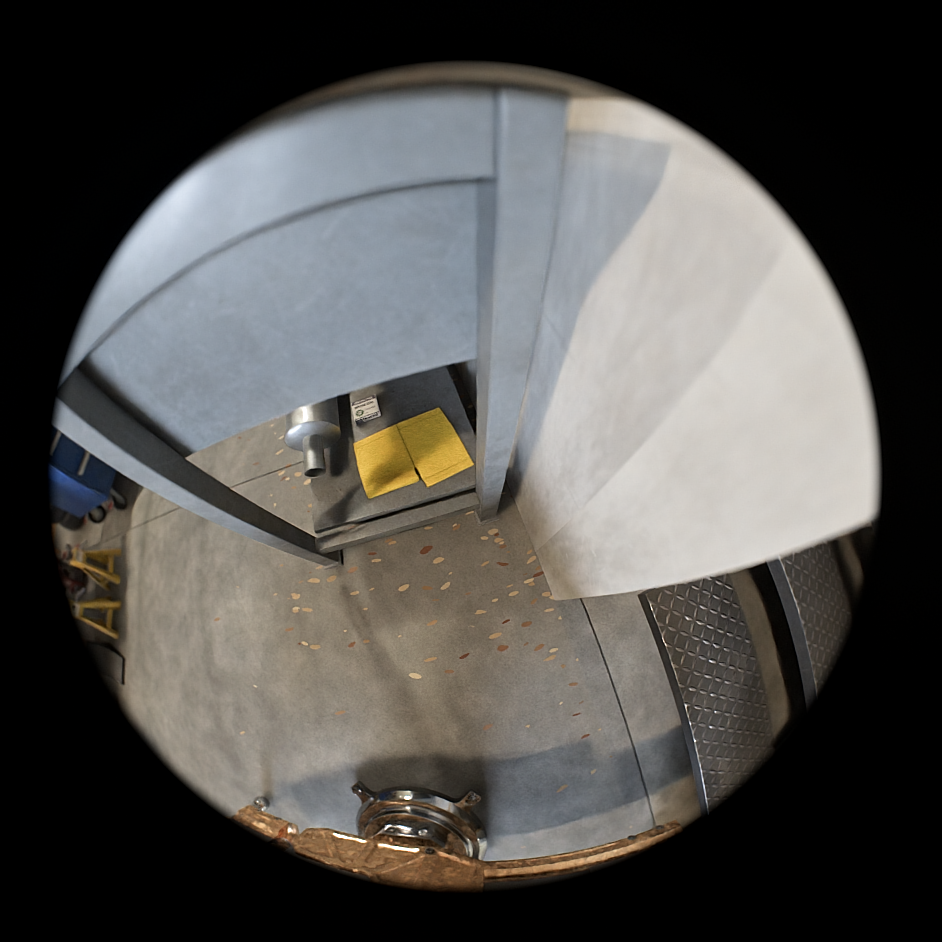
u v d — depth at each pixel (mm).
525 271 197
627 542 328
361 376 309
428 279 230
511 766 498
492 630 677
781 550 121
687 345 167
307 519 836
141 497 900
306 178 97
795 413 98
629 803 390
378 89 60
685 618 491
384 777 483
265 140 64
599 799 415
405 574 753
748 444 140
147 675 526
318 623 688
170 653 590
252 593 721
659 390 214
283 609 703
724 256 103
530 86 66
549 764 492
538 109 80
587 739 516
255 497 879
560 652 638
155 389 194
